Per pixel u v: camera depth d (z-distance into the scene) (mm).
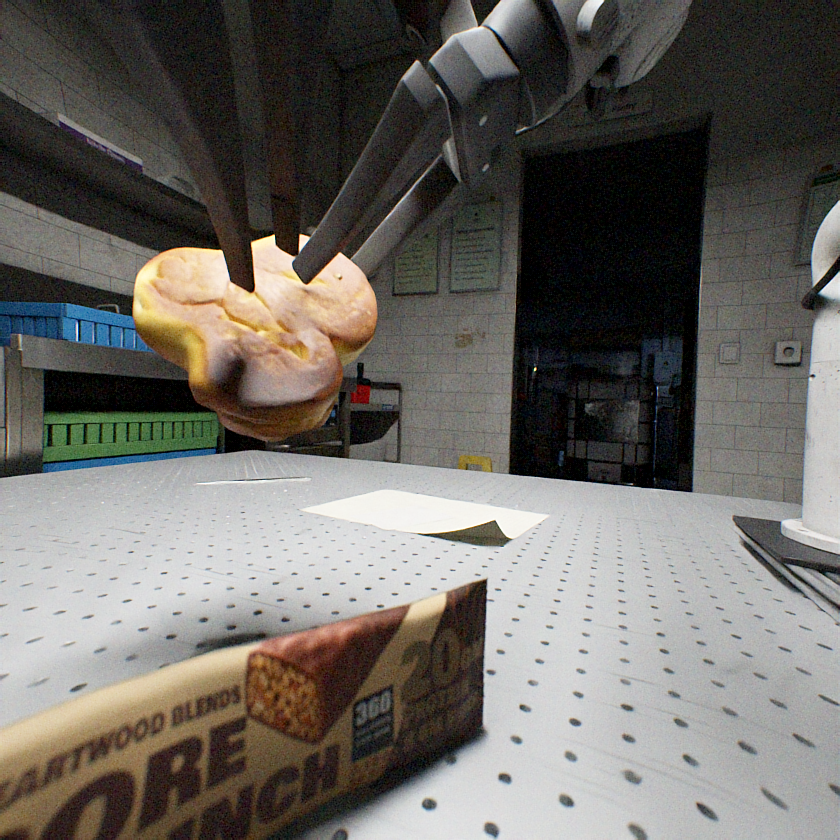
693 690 275
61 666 281
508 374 2825
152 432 1354
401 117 273
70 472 896
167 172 2065
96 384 1823
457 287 2935
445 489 872
